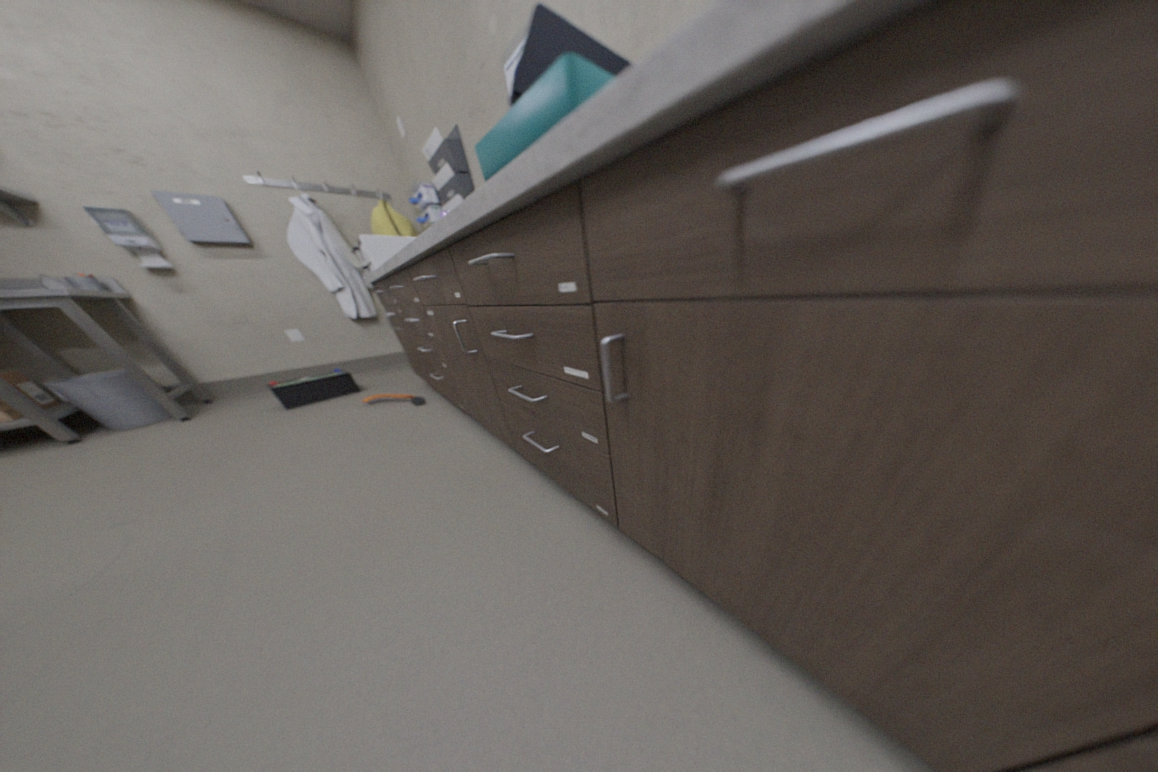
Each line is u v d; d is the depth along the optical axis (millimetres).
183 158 1560
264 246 1837
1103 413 128
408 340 1492
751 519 304
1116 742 173
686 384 291
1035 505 154
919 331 158
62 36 1280
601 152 232
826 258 173
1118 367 121
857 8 120
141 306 1616
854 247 162
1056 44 103
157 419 1547
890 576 225
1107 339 120
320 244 1910
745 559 337
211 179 1636
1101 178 107
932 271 146
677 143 205
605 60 274
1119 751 171
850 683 301
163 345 1704
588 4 738
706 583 420
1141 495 130
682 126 202
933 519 189
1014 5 106
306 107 1775
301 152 1816
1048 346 131
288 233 1883
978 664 206
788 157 143
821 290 181
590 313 352
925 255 145
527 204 354
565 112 255
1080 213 113
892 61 129
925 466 181
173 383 1771
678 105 178
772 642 366
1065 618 164
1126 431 126
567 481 662
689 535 399
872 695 287
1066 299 123
